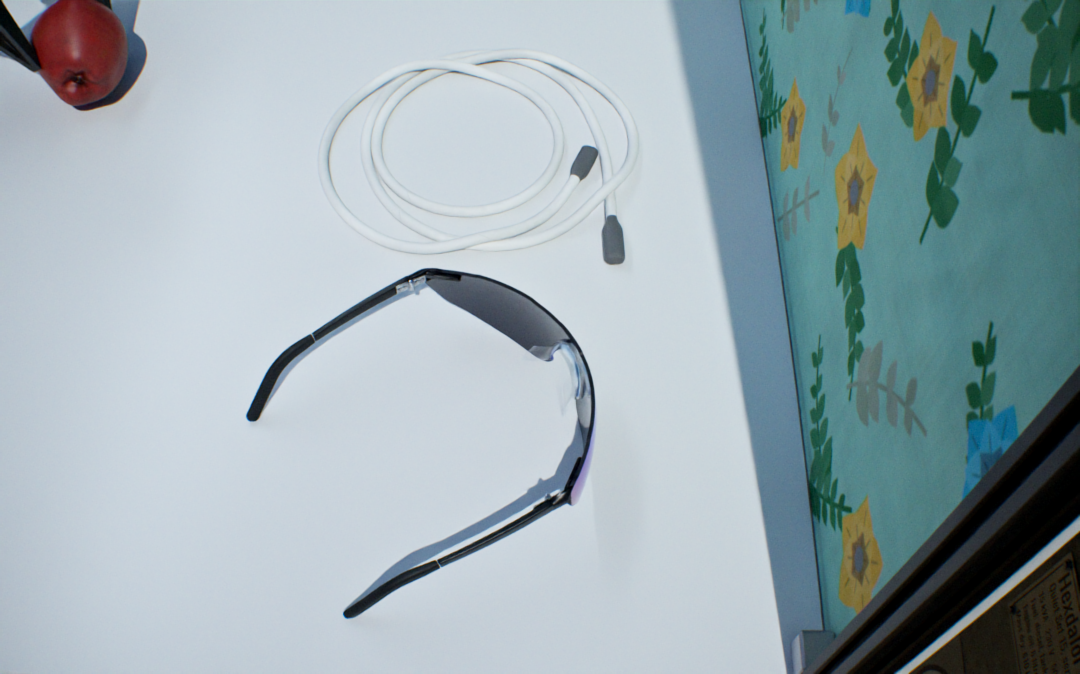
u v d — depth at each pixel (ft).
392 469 1.669
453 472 1.674
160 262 1.881
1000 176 1.044
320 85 2.186
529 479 1.677
